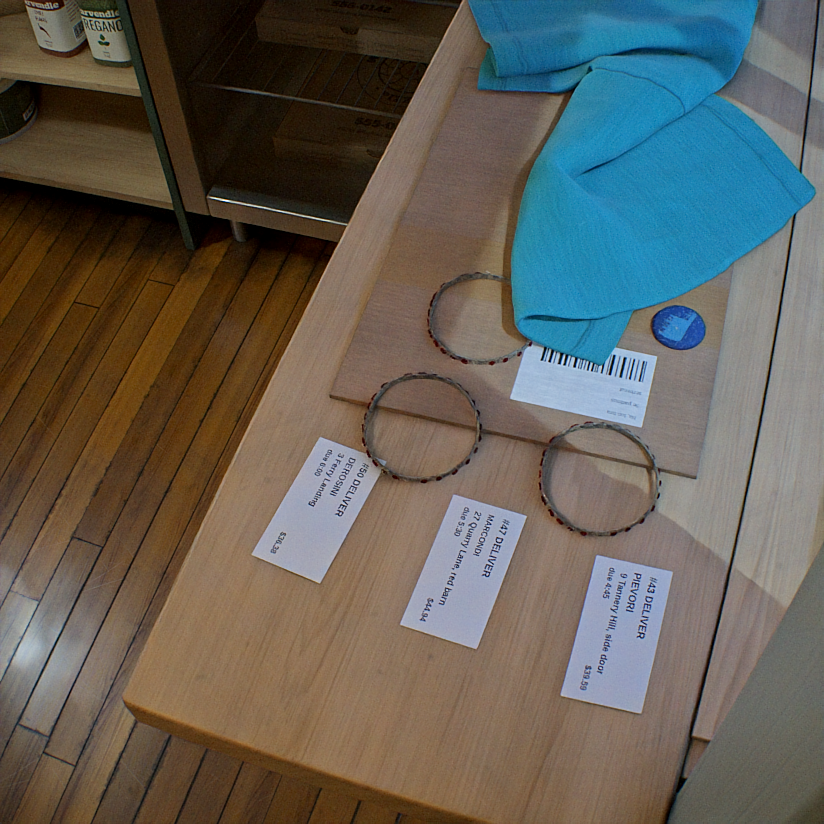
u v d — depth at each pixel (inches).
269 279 79.54
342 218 72.40
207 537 24.03
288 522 24.09
